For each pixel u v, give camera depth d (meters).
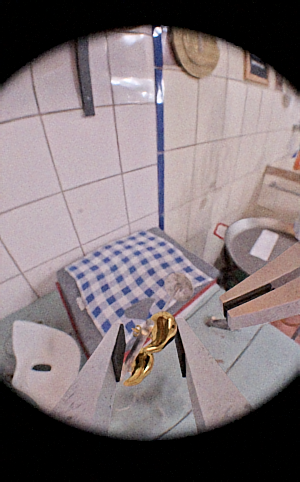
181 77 0.429
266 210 1.140
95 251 0.480
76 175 0.386
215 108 0.555
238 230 0.731
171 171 0.560
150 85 0.391
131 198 0.508
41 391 0.277
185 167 0.591
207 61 0.436
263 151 0.925
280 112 0.873
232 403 0.052
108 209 0.477
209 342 0.347
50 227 0.399
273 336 0.340
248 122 0.712
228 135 0.662
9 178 0.307
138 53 0.338
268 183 1.061
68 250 0.455
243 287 0.106
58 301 0.445
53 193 0.372
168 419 0.247
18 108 0.266
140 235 0.525
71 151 0.357
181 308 0.369
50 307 0.431
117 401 0.273
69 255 0.463
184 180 0.617
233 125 0.654
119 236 0.544
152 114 0.431
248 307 0.096
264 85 0.661
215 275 0.401
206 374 0.068
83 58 0.275
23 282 0.412
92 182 0.418
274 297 0.094
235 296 0.103
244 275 1.065
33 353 0.312
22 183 0.325
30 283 0.425
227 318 0.105
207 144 0.609
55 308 0.429
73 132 0.343
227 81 0.532
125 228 0.544
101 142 0.387
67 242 0.443
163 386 0.290
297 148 1.344
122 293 0.369
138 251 0.470
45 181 0.351
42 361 0.309
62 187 0.378
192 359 0.078
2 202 0.316
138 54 0.340
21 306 0.434
